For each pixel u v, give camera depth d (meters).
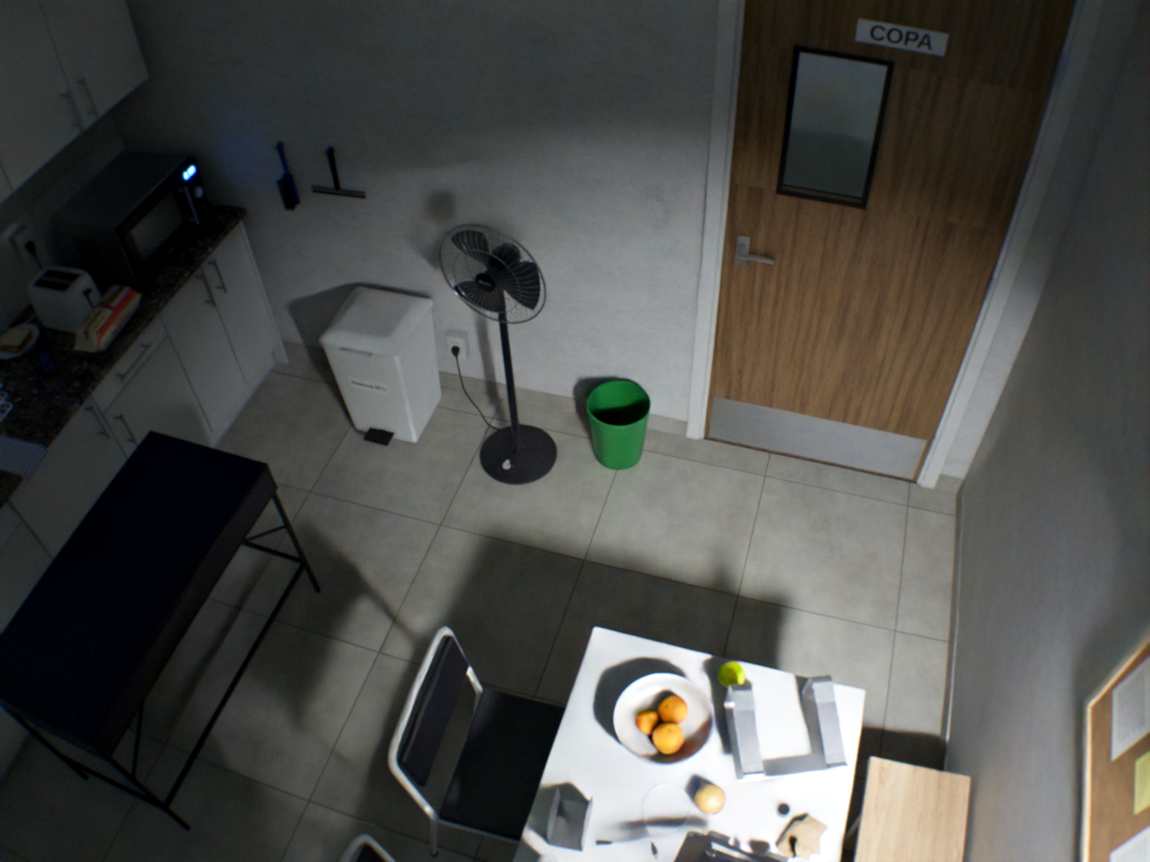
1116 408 1.971
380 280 3.774
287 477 3.817
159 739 3.019
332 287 3.892
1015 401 2.986
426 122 3.117
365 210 3.507
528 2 2.671
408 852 2.768
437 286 3.703
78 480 3.022
